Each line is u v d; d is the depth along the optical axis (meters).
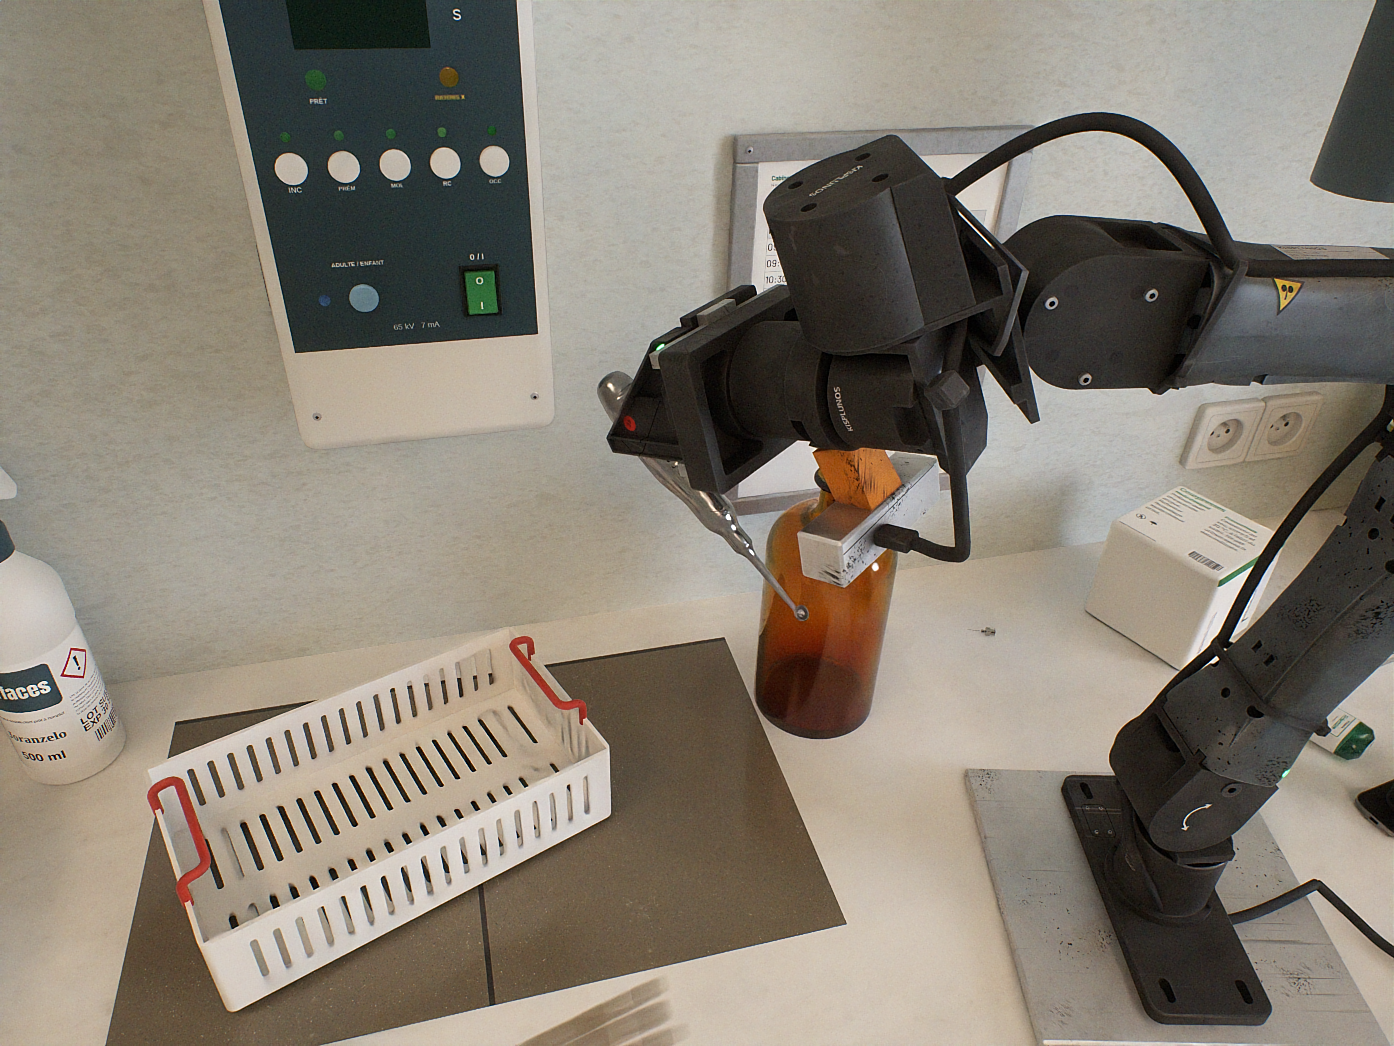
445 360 0.648
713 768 0.777
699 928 0.663
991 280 0.399
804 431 0.465
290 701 0.822
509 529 0.848
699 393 0.457
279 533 0.793
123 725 0.795
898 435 0.421
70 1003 0.610
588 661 0.871
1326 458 1.067
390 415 0.659
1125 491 1.015
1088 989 0.627
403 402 0.656
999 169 0.771
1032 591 0.974
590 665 0.867
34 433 0.700
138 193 0.633
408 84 0.552
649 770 0.773
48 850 0.698
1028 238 0.426
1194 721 0.586
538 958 0.642
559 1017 0.612
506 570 0.871
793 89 0.702
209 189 0.642
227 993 0.591
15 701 0.692
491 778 0.750
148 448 0.727
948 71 0.724
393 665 0.861
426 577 0.853
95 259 0.648
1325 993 0.630
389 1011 0.611
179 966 0.630
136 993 0.615
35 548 0.748
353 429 0.658
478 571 0.864
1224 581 0.829
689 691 0.845
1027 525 1.006
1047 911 0.672
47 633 0.680
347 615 0.854
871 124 0.731
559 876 0.693
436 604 0.872
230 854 0.692
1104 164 0.799
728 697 0.840
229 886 0.668
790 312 0.517
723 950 0.651
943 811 0.751
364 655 0.870
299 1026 0.601
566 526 0.861
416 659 0.868
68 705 0.712
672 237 0.740
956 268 0.382
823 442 0.453
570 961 0.641
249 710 0.811
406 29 0.536
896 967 0.647
